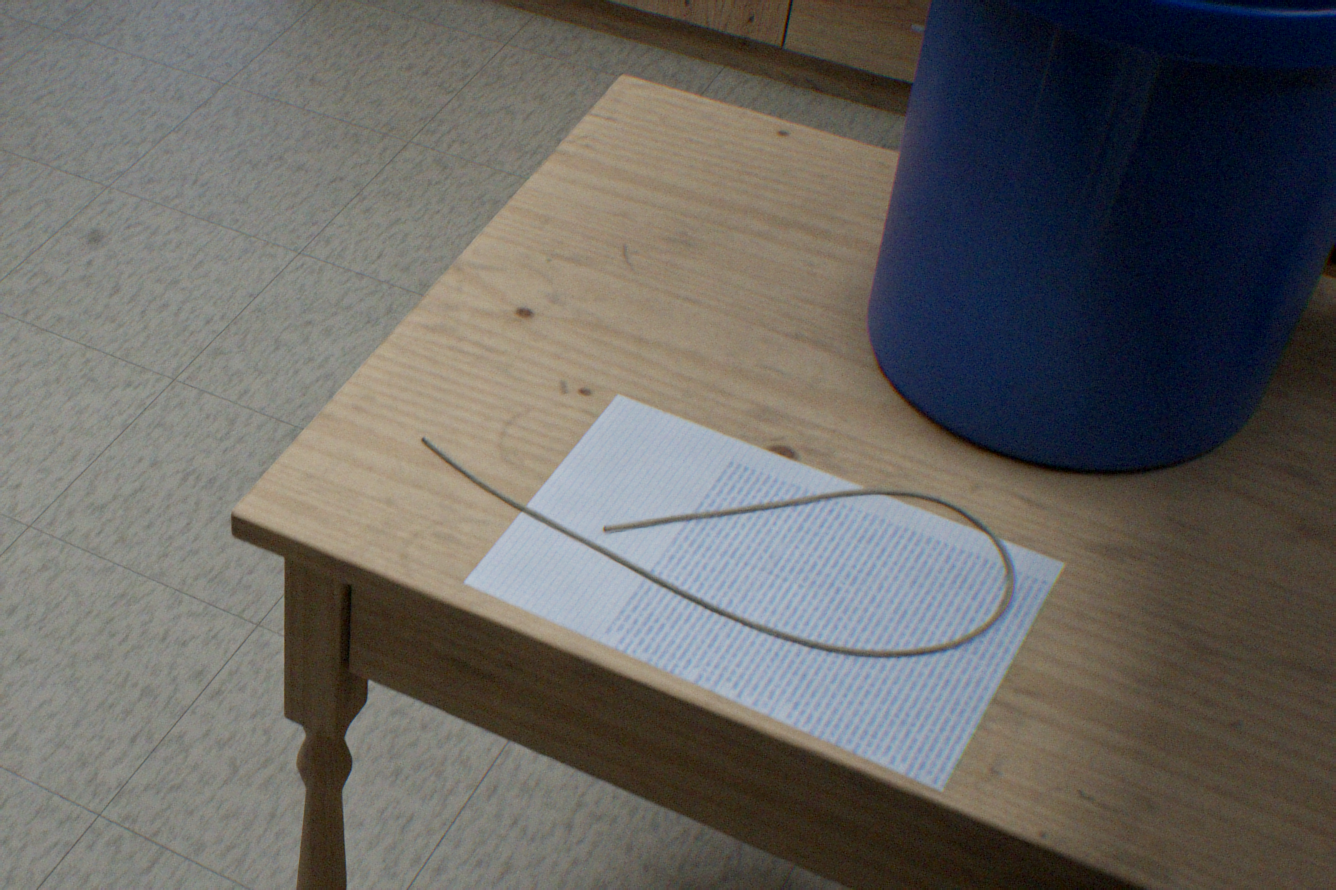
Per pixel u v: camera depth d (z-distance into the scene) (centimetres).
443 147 291.0
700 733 124.1
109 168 289.1
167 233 277.6
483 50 309.4
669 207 153.0
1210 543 126.4
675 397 137.4
